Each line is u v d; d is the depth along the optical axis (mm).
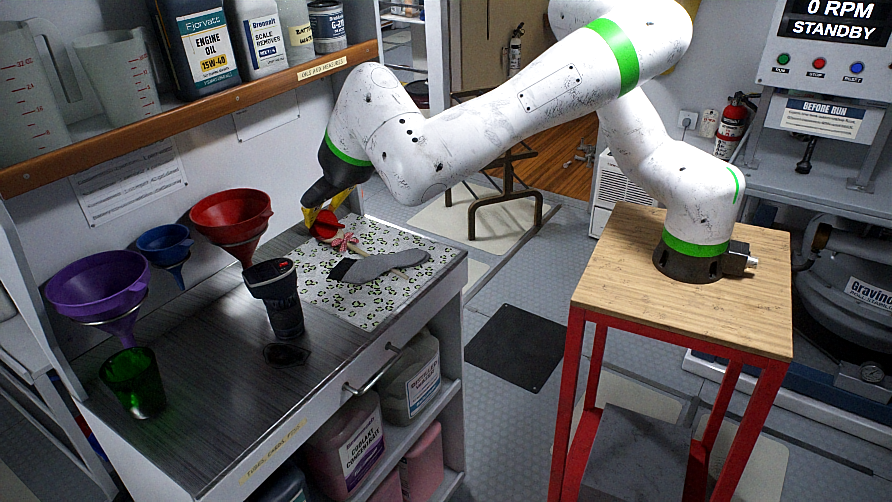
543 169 3795
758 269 1243
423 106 3825
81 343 1002
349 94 829
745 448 1180
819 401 2032
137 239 1005
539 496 1837
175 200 1073
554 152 4012
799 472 1879
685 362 2244
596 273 1249
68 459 2011
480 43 3722
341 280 1259
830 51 1551
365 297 1212
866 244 1724
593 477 1609
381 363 1168
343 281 1258
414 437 1461
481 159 818
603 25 838
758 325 1095
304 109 1273
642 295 1181
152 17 877
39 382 1505
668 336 1120
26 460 2014
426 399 1522
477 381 2255
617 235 1373
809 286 2095
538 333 2468
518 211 3344
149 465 920
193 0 877
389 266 1273
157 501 1046
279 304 1079
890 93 1522
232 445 909
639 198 2791
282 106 1216
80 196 925
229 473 885
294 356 1072
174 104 940
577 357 1255
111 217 978
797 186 1730
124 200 988
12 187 705
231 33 986
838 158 1879
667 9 840
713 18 2478
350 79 833
